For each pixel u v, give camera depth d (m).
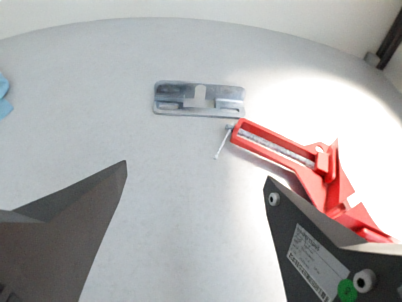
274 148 0.208
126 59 0.313
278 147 0.208
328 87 0.323
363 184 0.202
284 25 0.450
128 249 0.149
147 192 0.181
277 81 0.307
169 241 0.157
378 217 0.176
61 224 0.050
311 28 0.442
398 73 0.398
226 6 0.425
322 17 0.408
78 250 0.060
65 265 0.052
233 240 0.161
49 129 0.214
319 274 0.052
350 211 0.143
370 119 0.285
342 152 0.230
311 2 0.380
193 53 0.336
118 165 0.090
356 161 0.223
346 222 0.149
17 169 0.177
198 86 0.277
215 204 0.179
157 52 0.331
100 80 0.275
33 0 0.355
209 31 0.409
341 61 0.421
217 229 0.166
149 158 0.202
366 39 0.424
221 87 0.240
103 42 0.355
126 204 0.172
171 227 0.164
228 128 0.219
